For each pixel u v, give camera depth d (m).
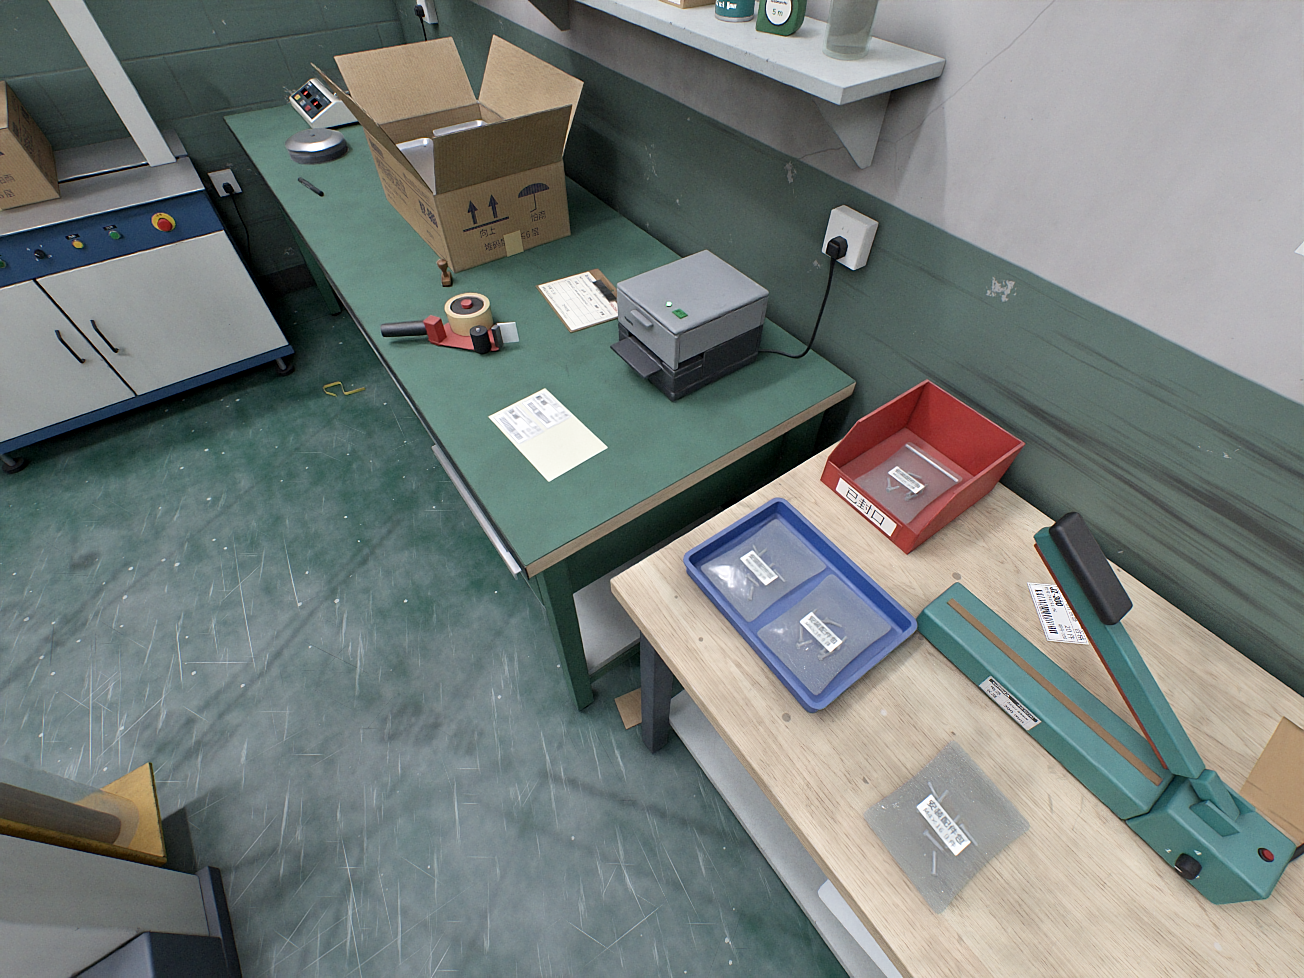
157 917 1.162
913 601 0.928
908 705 0.824
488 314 1.332
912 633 0.851
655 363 1.189
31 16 1.954
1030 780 0.763
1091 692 0.838
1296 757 0.784
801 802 0.744
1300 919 0.672
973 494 0.991
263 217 2.688
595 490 1.066
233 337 2.284
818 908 1.202
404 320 1.392
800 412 1.204
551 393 1.232
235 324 2.259
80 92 2.123
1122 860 0.708
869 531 1.014
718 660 0.863
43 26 1.981
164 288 2.055
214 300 2.168
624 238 1.649
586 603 1.640
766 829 1.291
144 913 1.135
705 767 1.371
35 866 0.965
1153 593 0.941
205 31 2.211
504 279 1.509
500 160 1.381
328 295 2.753
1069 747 0.744
